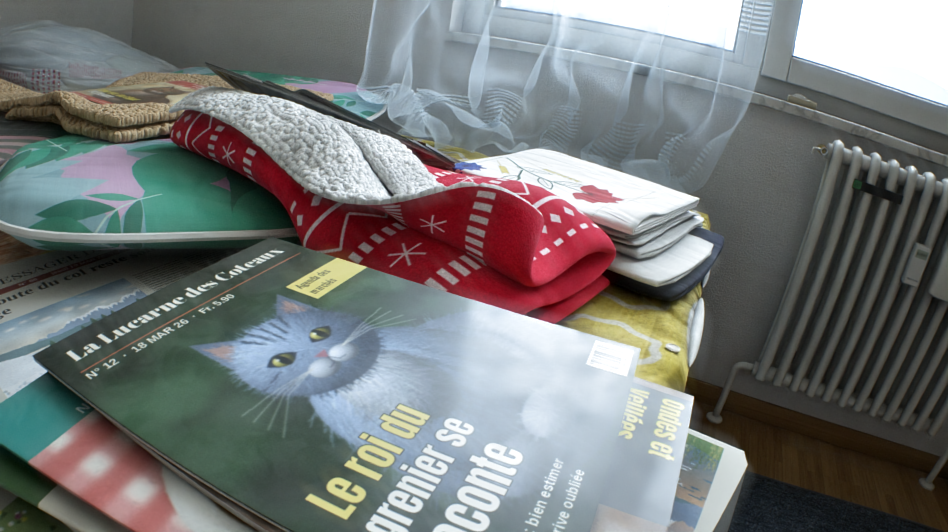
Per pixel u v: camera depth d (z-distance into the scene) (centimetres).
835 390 116.3
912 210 98.7
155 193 49.7
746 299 127.0
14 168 49.3
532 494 22.4
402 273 47.1
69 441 20.9
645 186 83.1
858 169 98.7
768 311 125.4
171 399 24.0
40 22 125.2
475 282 46.9
